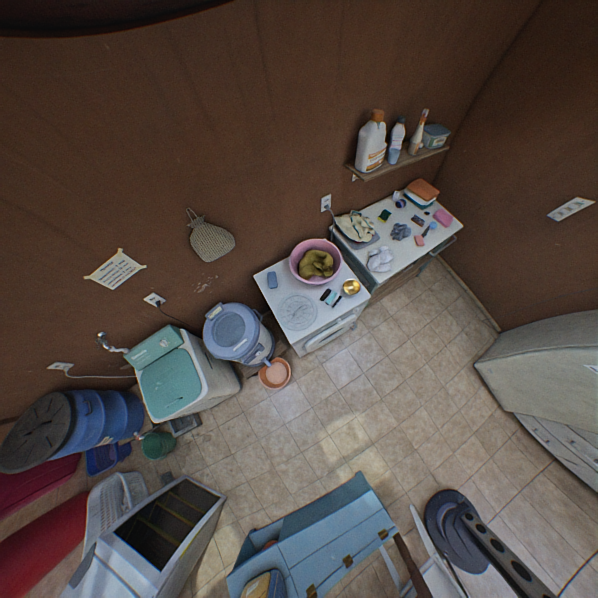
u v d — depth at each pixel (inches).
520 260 53.46
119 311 40.96
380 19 22.23
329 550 42.00
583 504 53.24
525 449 57.96
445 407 67.82
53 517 56.28
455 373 71.81
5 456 38.34
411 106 35.85
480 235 63.64
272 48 19.42
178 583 40.70
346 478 63.04
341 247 61.38
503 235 55.15
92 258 28.46
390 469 62.49
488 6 29.11
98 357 47.65
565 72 34.48
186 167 27.02
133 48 15.34
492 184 50.01
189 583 53.91
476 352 73.47
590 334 36.87
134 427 59.50
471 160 51.55
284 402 74.97
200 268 45.95
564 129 36.06
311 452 67.66
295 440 69.68
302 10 18.40
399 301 84.93
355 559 40.76
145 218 29.52
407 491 58.55
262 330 60.56
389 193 61.90
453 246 78.22
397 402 70.92
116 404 55.01
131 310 43.05
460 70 34.24
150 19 15.96
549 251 45.34
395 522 55.01
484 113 42.64
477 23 29.78
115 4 15.17
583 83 33.91
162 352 52.09
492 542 42.58
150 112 18.89
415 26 24.85
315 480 63.80
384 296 80.82
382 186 56.87
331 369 77.82
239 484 64.96
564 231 41.48
